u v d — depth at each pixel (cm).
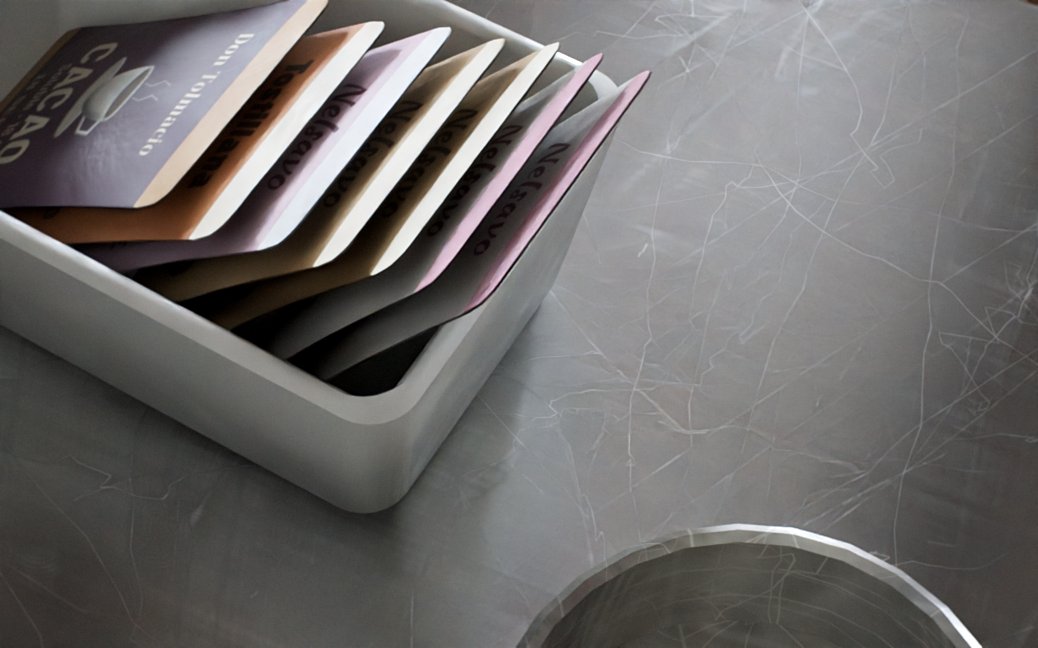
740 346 41.4
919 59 45.1
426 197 35.4
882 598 36.1
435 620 38.4
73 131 39.6
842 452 40.3
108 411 40.4
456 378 37.5
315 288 36.2
